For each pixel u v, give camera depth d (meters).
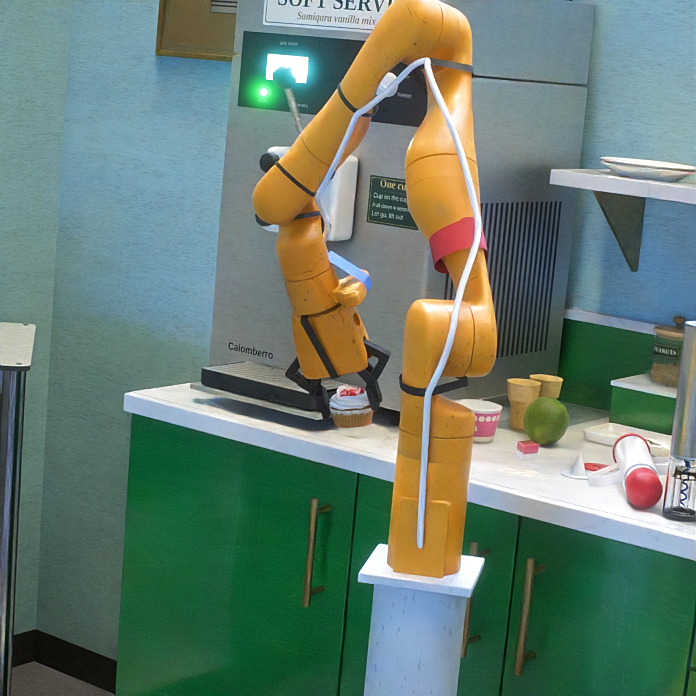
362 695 2.631
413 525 2.101
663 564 2.307
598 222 3.064
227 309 2.937
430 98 2.247
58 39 3.777
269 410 2.815
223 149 3.566
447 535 2.100
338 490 2.625
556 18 2.879
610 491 2.472
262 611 2.736
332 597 2.650
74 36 3.796
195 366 3.662
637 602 2.335
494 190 2.812
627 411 2.882
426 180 2.138
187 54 3.574
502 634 2.470
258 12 2.843
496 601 2.472
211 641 2.808
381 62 2.230
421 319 2.064
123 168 3.739
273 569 2.715
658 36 2.961
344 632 2.648
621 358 3.037
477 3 2.680
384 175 2.720
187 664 2.844
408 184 2.164
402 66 2.680
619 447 2.574
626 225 2.961
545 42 2.863
